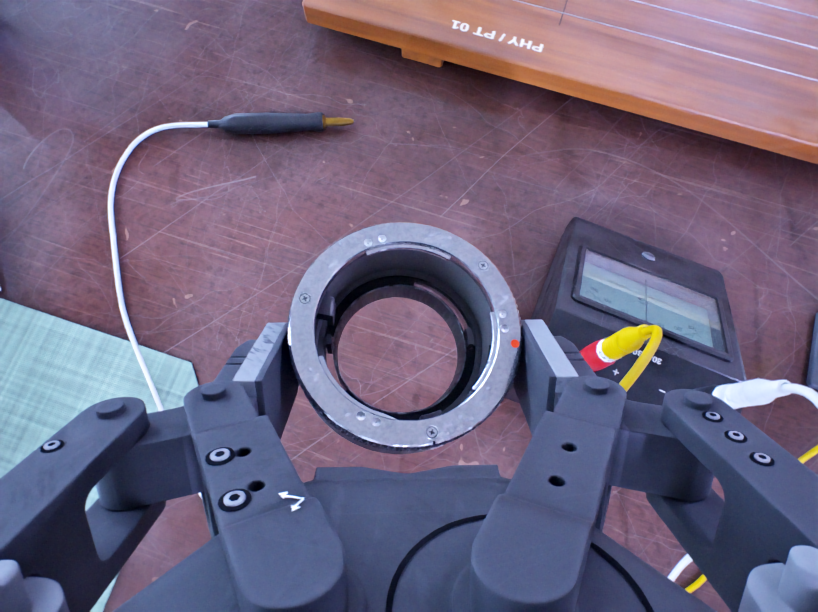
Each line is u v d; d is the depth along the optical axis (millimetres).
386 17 374
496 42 369
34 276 358
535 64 365
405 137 386
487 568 59
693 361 260
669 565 313
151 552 315
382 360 344
